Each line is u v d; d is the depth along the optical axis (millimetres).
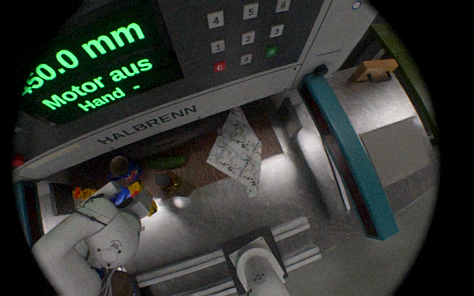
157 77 365
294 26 354
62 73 265
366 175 481
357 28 413
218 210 691
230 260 607
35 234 501
